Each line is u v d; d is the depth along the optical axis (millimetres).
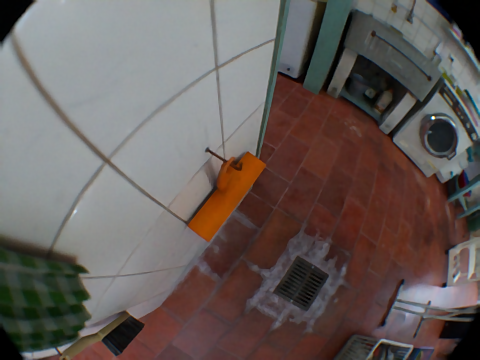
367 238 787
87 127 87
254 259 770
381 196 887
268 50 225
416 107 730
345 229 815
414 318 480
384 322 536
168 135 174
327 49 843
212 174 349
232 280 731
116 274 212
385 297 625
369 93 1138
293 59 1112
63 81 51
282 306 674
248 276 738
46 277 65
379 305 610
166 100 141
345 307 641
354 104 1233
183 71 134
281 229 825
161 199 234
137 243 232
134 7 53
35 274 53
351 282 696
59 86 50
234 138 338
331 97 1242
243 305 681
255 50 199
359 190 904
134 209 188
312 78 1134
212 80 176
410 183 926
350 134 1078
